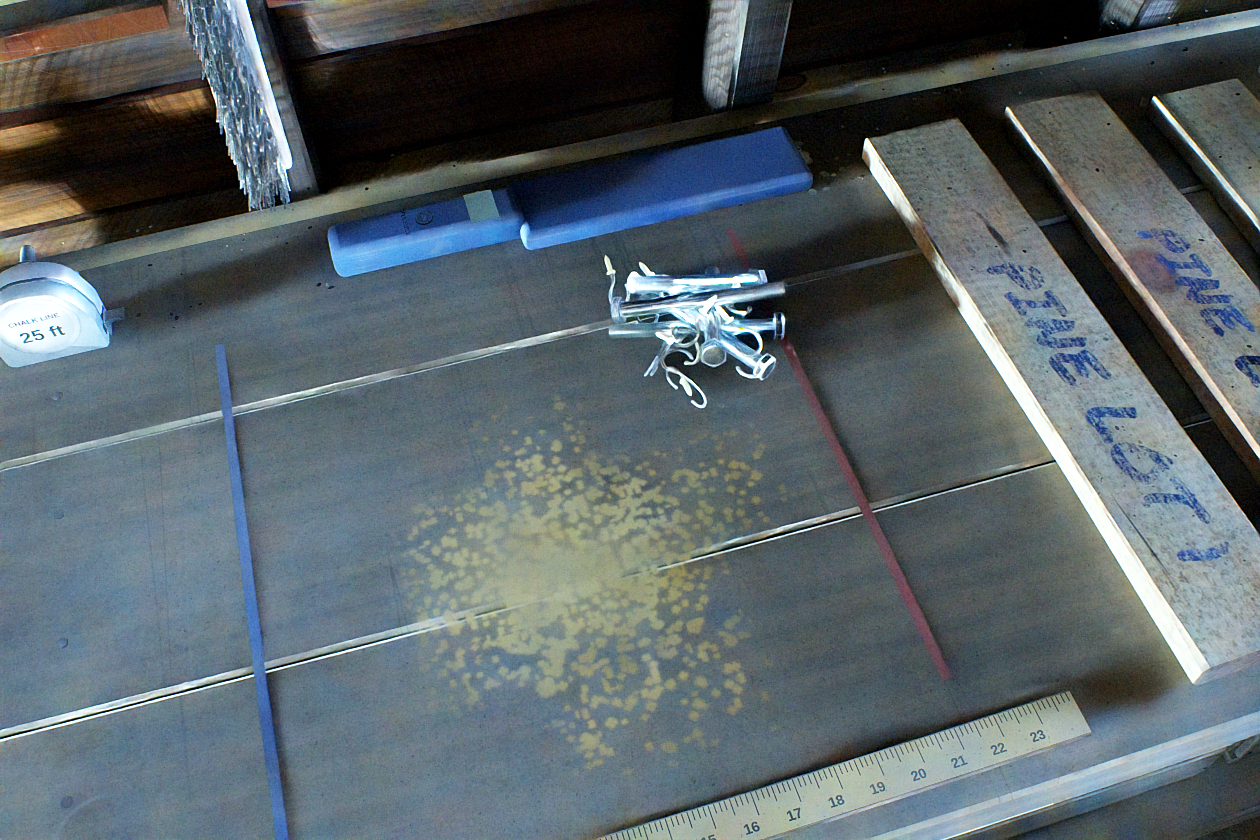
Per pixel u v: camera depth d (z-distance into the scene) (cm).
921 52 129.7
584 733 71.7
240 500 81.9
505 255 95.1
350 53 107.7
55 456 84.9
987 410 85.2
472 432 85.0
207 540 80.1
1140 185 95.4
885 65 130.0
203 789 70.0
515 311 91.6
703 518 80.4
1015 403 85.6
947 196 95.0
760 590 77.2
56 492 82.6
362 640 75.8
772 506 80.9
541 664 74.4
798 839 67.8
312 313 91.9
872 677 73.5
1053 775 69.6
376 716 72.6
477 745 71.4
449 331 90.5
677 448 83.8
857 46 126.0
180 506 81.7
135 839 68.3
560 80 118.1
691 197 96.0
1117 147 98.1
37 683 74.1
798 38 122.4
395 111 115.3
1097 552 78.3
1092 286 92.0
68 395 87.6
